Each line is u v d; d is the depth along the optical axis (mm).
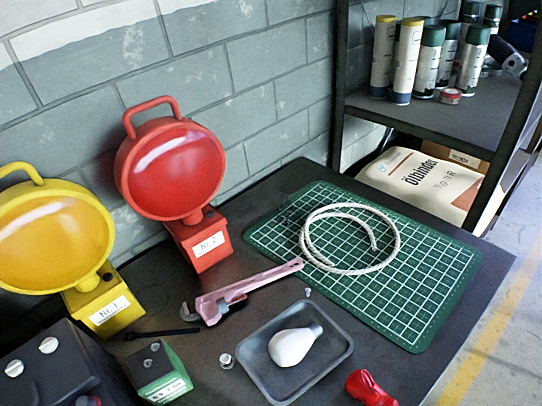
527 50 1166
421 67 846
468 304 551
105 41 484
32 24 403
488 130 742
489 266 603
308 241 696
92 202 457
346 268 643
